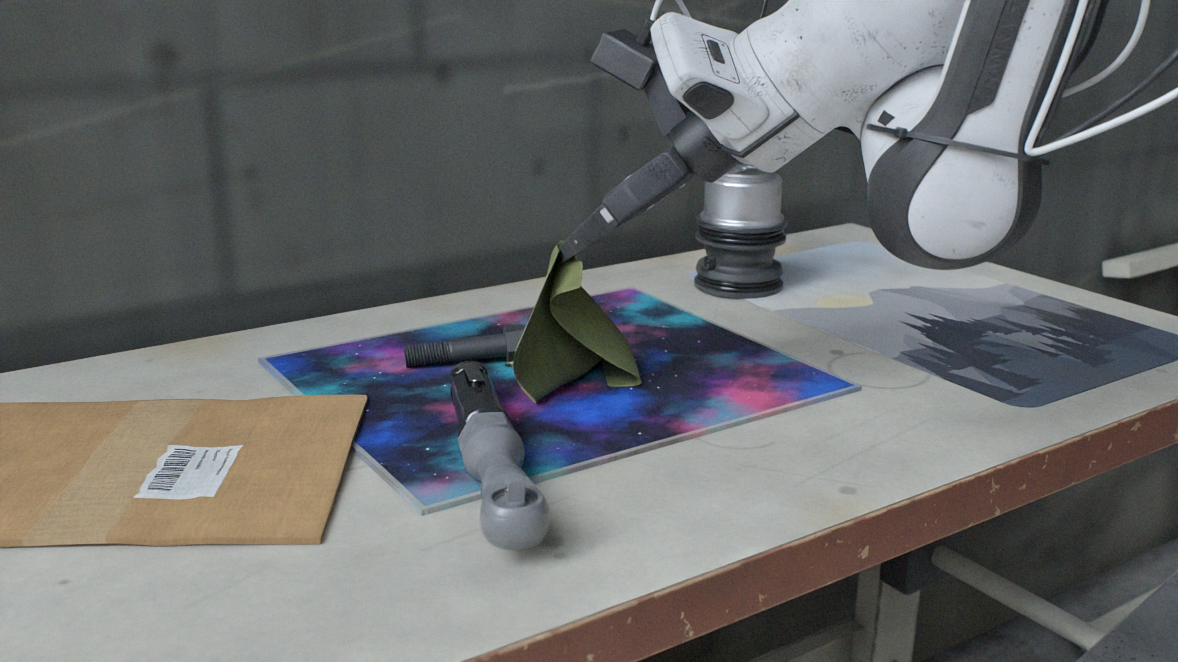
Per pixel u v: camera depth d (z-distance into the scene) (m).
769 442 0.810
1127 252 1.855
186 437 0.792
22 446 0.781
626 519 0.702
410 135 1.094
